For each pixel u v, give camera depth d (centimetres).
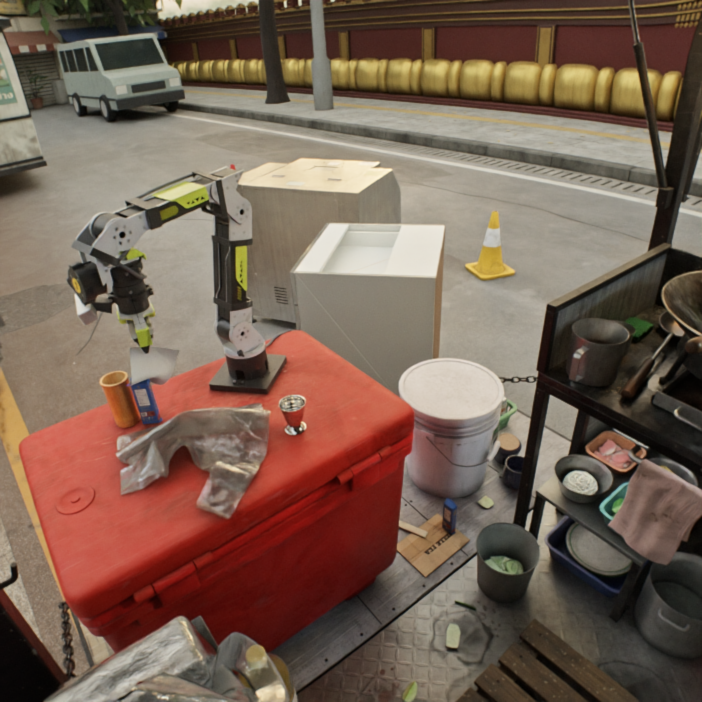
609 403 102.4
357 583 128.3
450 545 146.2
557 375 111.2
